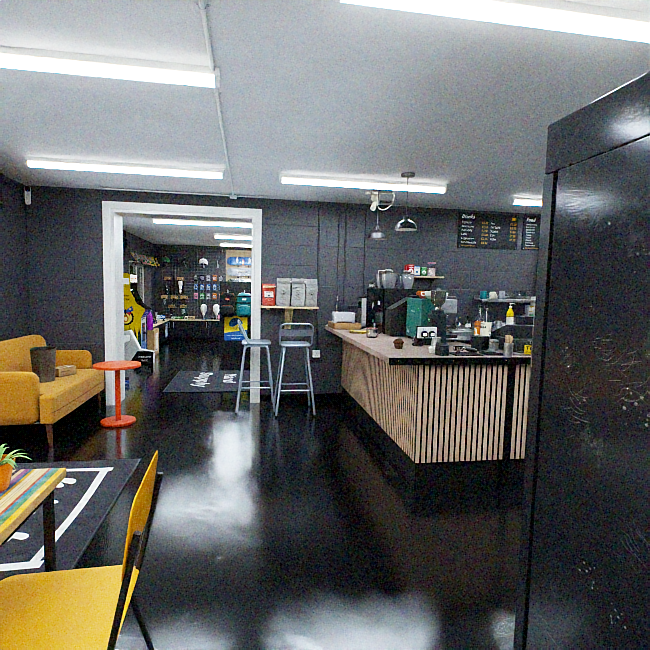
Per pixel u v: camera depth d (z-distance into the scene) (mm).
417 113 2486
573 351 1256
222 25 1690
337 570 2099
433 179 3948
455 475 3004
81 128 2853
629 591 1066
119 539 2312
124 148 3254
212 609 1827
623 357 1089
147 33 1756
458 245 5349
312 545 2299
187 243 10516
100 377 4617
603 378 1150
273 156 3366
